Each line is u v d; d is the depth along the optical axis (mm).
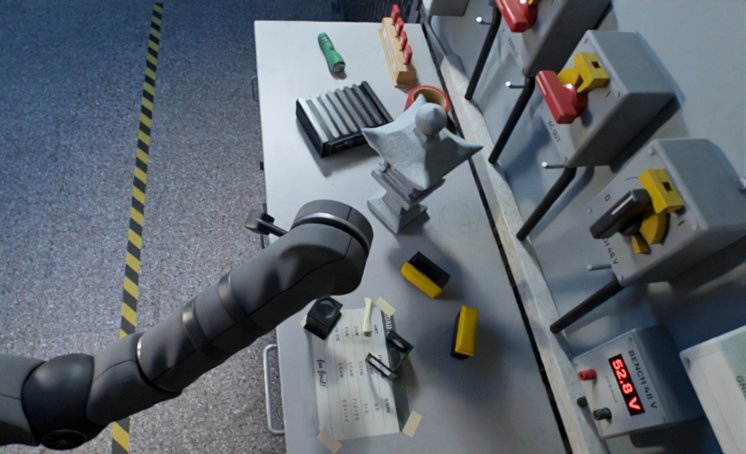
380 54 1180
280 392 1536
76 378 464
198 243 1766
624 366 546
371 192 955
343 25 1218
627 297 602
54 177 1815
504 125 880
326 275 433
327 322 741
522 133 822
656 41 527
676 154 452
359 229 443
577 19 605
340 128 959
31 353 1473
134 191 1837
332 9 2616
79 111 1998
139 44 2260
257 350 1595
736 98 439
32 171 1813
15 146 1859
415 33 1247
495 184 873
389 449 711
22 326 1511
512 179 866
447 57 1043
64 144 1900
